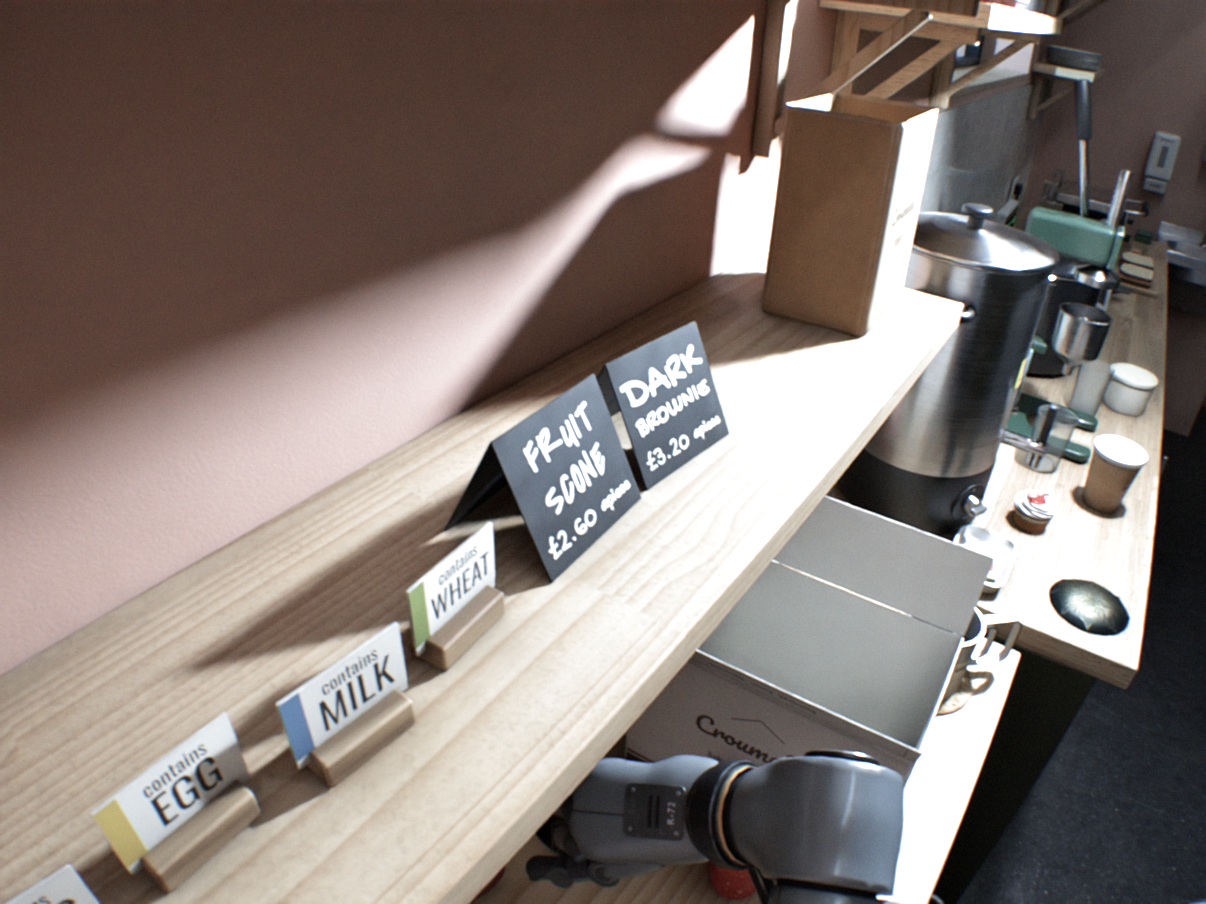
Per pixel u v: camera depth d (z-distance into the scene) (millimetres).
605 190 654
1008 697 1066
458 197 519
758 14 767
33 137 293
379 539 460
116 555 391
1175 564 2497
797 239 730
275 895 271
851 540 751
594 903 681
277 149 396
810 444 569
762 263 910
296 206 419
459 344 570
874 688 785
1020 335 1004
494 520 480
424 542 459
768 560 489
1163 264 2524
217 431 424
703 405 558
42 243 312
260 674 366
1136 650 960
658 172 712
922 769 813
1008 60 2331
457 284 547
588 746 346
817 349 710
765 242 966
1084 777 1775
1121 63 2870
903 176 692
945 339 797
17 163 291
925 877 701
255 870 279
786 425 591
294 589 419
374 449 533
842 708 821
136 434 382
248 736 334
